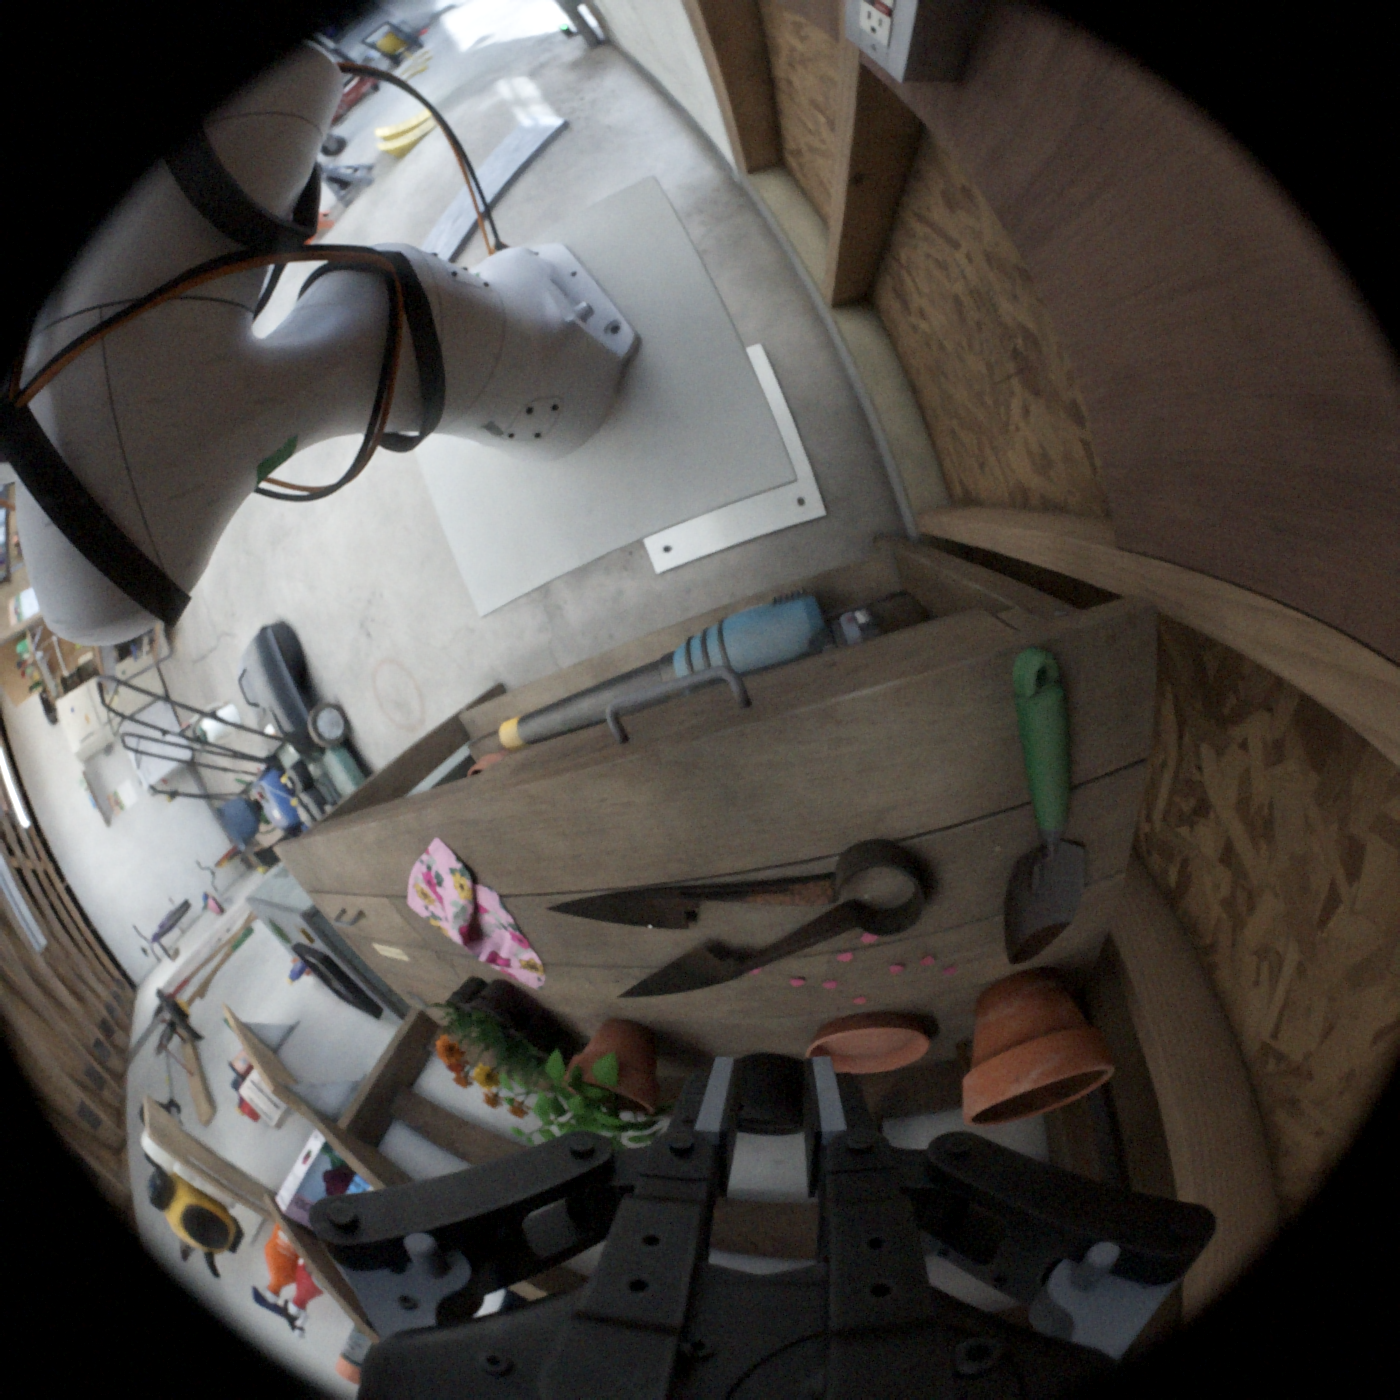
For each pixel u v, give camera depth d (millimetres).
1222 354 56
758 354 817
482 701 1258
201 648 1878
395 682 1470
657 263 245
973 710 226
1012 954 281
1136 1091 216
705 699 386
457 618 1288
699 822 297
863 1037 391
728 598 1108
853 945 327
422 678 1428
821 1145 60
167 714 2518
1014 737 227
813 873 299
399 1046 642
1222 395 70
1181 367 87
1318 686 63
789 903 289
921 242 331
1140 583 208
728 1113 70
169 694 2551
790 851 293
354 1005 786
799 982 360
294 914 642
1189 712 249
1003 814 250
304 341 83
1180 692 259
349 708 1609
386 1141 469
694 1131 63
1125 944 292
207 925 2197
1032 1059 220
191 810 2909
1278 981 91
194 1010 936
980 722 228
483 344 168
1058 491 380
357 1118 454
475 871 387
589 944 398
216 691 2021
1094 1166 157
